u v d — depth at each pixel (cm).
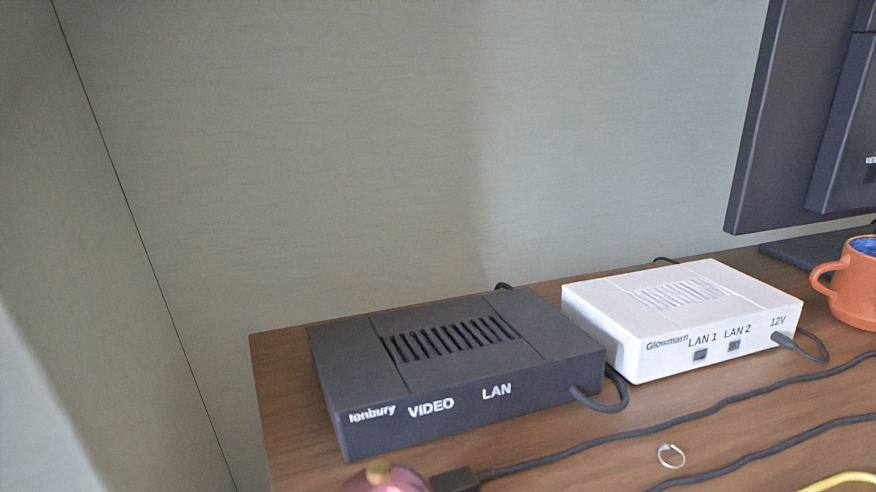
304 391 46.7
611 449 41.0
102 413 31.0
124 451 33.0
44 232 29.6
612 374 48.5
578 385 44.7
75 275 32.6
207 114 51.5
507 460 39.7
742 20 70.7
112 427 32.0
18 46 32.9
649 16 65.2
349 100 56.0
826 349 54.3
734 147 80.3
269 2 49.4
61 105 38.9
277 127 54.4
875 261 54.0
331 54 53.4
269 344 53.4
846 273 57.0
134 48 47.0
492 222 69.6
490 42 59.1
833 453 40.9
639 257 82.8
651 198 78.4
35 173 30.5
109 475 29.6
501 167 66.5
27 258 26.6
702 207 83.3
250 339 54.3
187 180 53.3
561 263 77.2
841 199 62.1
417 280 69.1
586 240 77.1
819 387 48.5
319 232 61.1
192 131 51.6
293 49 51.9
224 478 65.2
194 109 50.9
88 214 38.5
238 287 60.2
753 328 50.9
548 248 75.1
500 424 43.3
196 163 53.0
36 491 27.6
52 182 32.9
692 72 71.3
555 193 71.4
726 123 77.6
